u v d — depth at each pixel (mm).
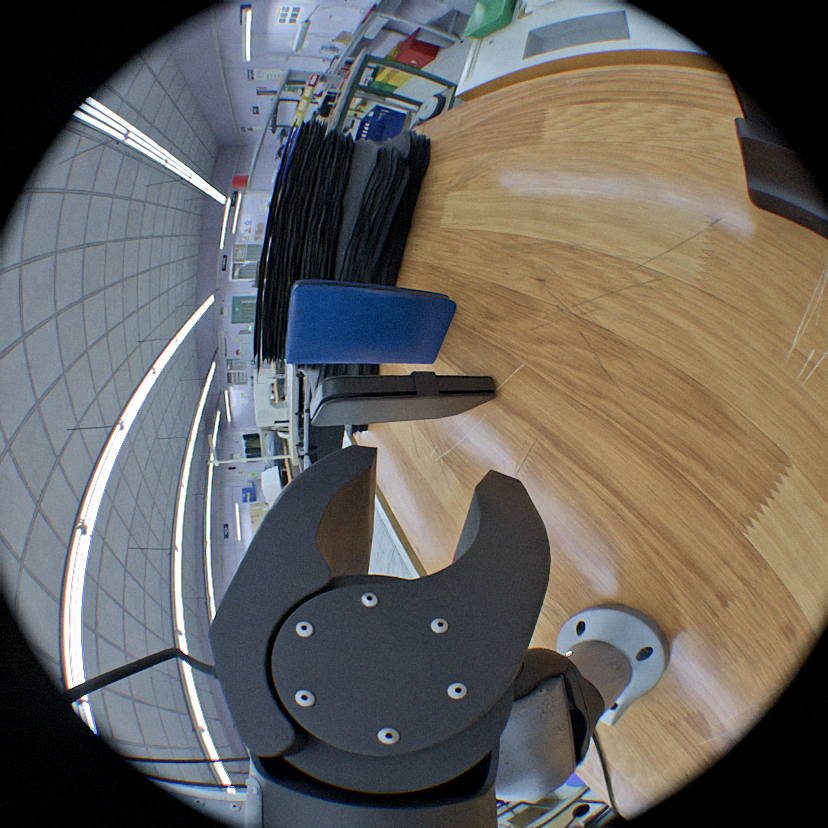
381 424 504
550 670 101
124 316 2536
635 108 83
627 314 150
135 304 2847
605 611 149
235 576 53
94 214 1036
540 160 178
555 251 191
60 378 1158
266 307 355
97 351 1899
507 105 184
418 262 369
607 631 136
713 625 77
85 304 1452
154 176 2008
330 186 333
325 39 1159
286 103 2902
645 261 131
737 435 91
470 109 232
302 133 279
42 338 785
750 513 78
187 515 5314
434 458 363
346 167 332
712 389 105
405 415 268
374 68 1890
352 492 102
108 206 1238
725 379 97
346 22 863
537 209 196
